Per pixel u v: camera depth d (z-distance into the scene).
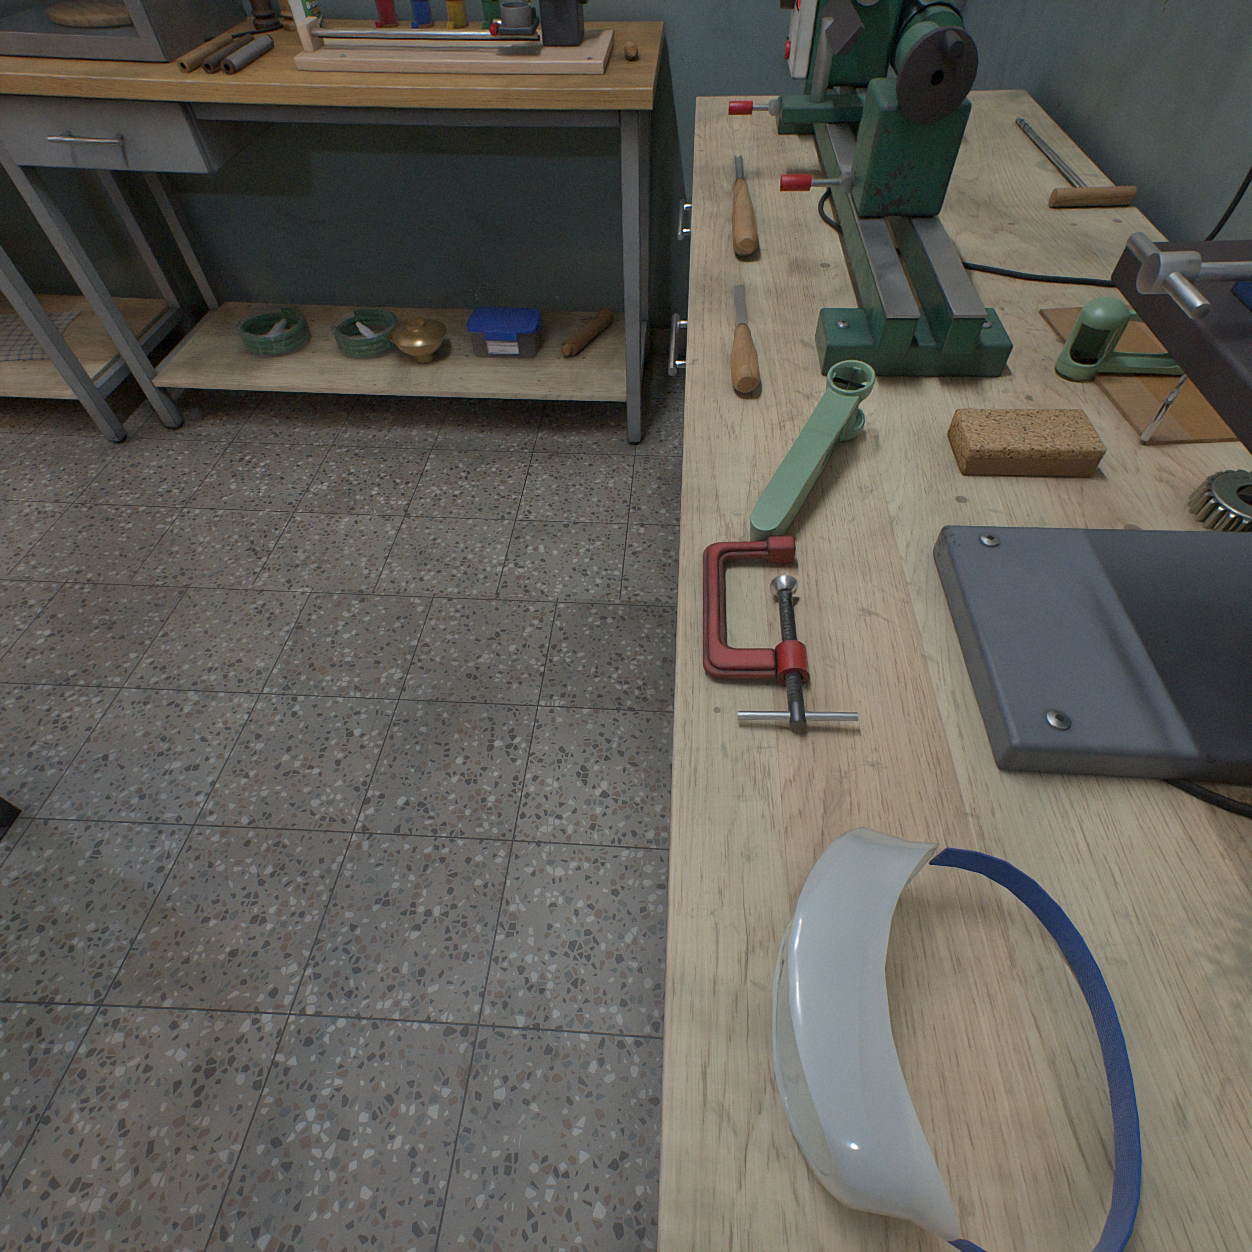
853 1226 0.312
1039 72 1.347
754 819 0.430
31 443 2.151
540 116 1.517
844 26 0.917
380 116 1.540
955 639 0.518
